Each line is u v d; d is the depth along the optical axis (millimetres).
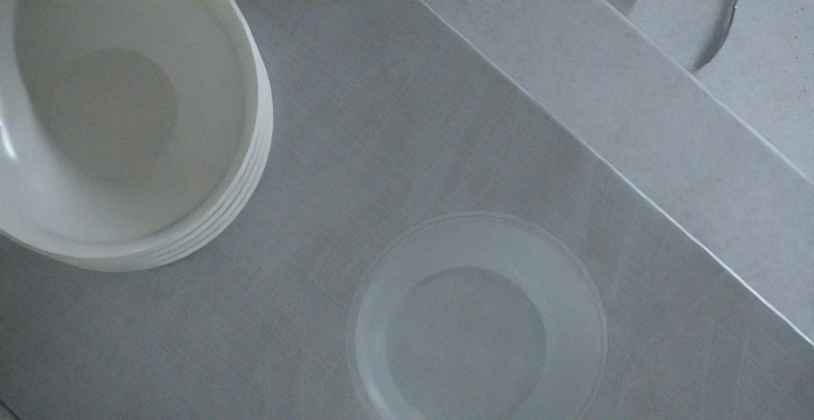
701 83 1619
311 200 1055
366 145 1058
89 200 964
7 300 1050
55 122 974
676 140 1612
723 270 1054
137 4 968
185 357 1048
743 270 1604
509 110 1060
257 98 917
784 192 1609
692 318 1052
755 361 1050
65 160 972
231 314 1050
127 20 972
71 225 953
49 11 965
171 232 916
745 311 1053
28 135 968
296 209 1055
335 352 1049
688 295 1053
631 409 1048
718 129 1613
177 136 973
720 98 1791
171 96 975
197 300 1050
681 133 1612
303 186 1056
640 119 1613
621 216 1056
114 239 946
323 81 1060
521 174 1057
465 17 1618
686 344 1051
